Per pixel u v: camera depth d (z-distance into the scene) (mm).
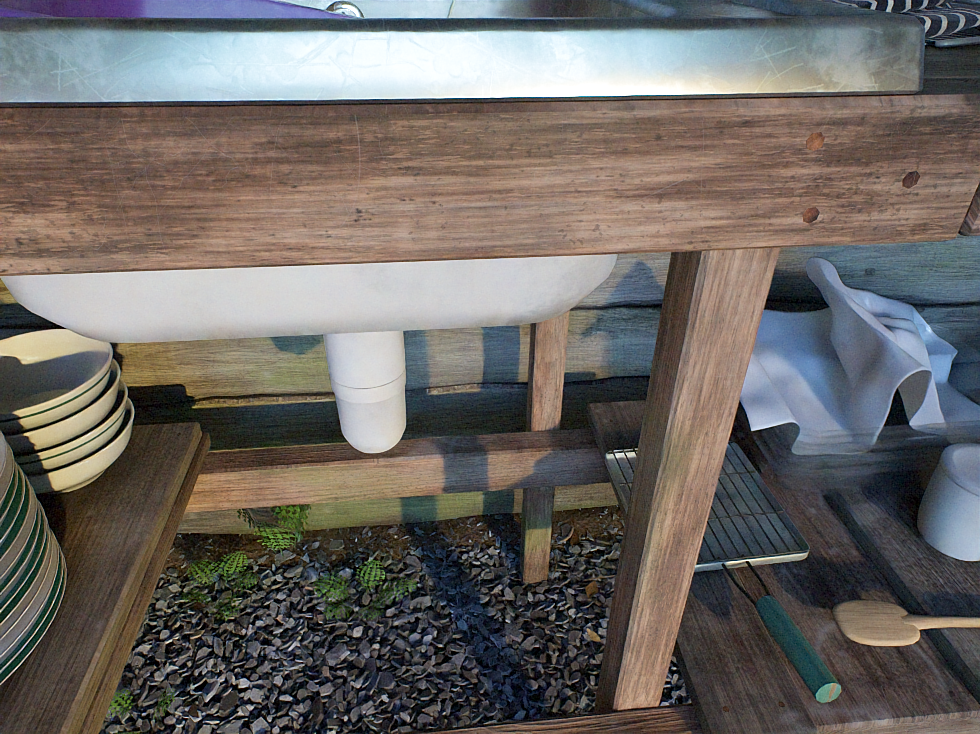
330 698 986
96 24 247
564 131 280
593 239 309
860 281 1078
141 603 696
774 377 867
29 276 367
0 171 265
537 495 1047
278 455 921
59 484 739
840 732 604
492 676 1018
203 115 262
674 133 286
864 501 818
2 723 561
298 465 906
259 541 1234
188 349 1016
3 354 787
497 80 267
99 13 524
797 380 855
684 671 642
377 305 398
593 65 269
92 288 370
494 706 975
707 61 273
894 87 285
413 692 994
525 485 969
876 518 795
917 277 1084
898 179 309
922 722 610
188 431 886
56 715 566
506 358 1086
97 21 248
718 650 646
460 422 1150
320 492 934
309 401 1097
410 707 977
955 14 424
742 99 284
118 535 733
